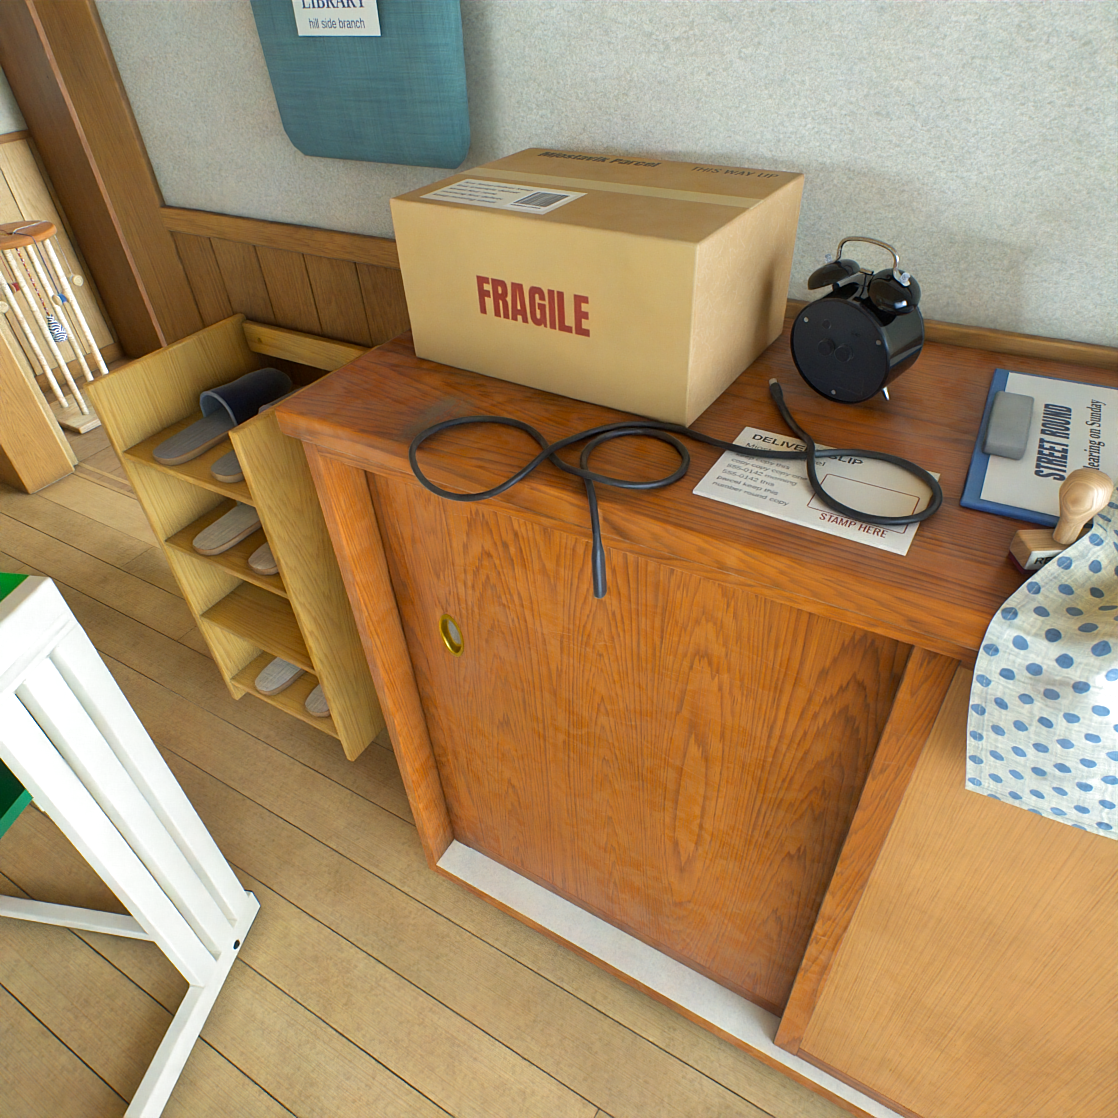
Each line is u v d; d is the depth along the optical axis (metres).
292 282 1.221
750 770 0.771
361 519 0.835
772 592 0.557
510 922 1.268
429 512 0.798
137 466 1.221
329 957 1.237
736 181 0.689
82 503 2.310
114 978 1.227
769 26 0.706
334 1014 1.171
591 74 0.811
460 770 1.114
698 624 0.689
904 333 0.621
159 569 2.044
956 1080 0.841
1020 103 0.646
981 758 0.532
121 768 0.950
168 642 1.824
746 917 0.939
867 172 0.732
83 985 1.220
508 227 0.642
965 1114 0.873
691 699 0.754
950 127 0.680
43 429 2.337
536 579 0.771
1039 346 0.732
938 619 0.484
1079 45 0.608
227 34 1.019
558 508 0.603
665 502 0.575
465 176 0.749
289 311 1.265
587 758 0.916
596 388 0.685
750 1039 1.028
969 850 0.629
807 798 0.750
